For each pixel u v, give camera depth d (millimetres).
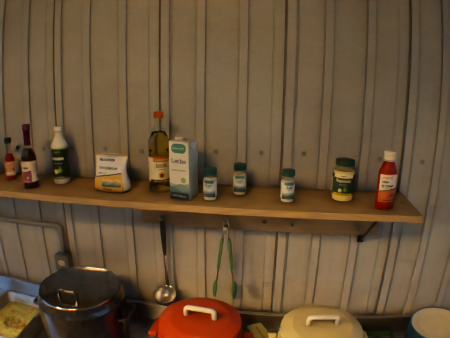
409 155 1304
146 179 1461
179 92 1359
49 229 1583
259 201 1242
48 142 1475
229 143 1385
